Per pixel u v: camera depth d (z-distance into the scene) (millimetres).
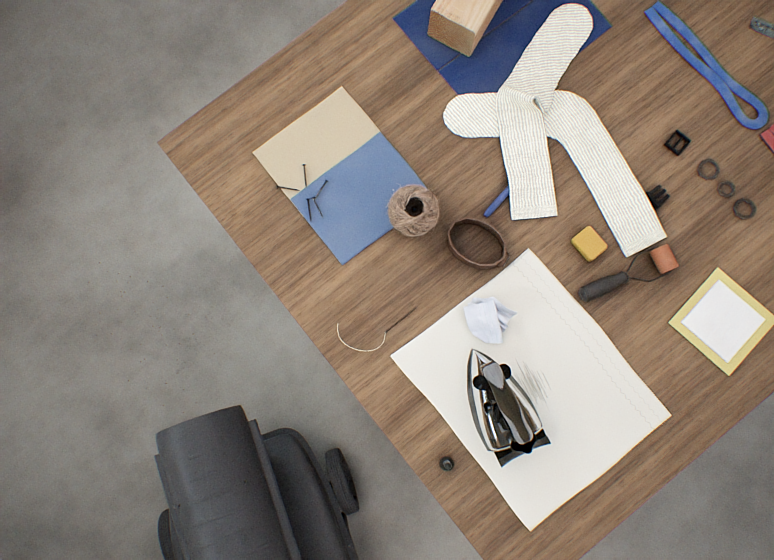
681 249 1196
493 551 1124
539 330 1176
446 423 1156
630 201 1202
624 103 1238
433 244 1203
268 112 1243
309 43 1262
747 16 1260
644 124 1231
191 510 1454
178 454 1469
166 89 2103
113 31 2134
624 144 1226
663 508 1900
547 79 1240
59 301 2007
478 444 1149
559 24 1256
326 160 1227
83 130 2086
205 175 1226
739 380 1161
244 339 1984
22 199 2055
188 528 1462
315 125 1237
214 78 2107
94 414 1957
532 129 1223
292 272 1198
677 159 1221
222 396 1960
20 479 1932
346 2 1274
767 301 1181
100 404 1961
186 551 1528
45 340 1990
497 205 1202
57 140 2082
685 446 1146
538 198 1208
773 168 1216
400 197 1141
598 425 1152
